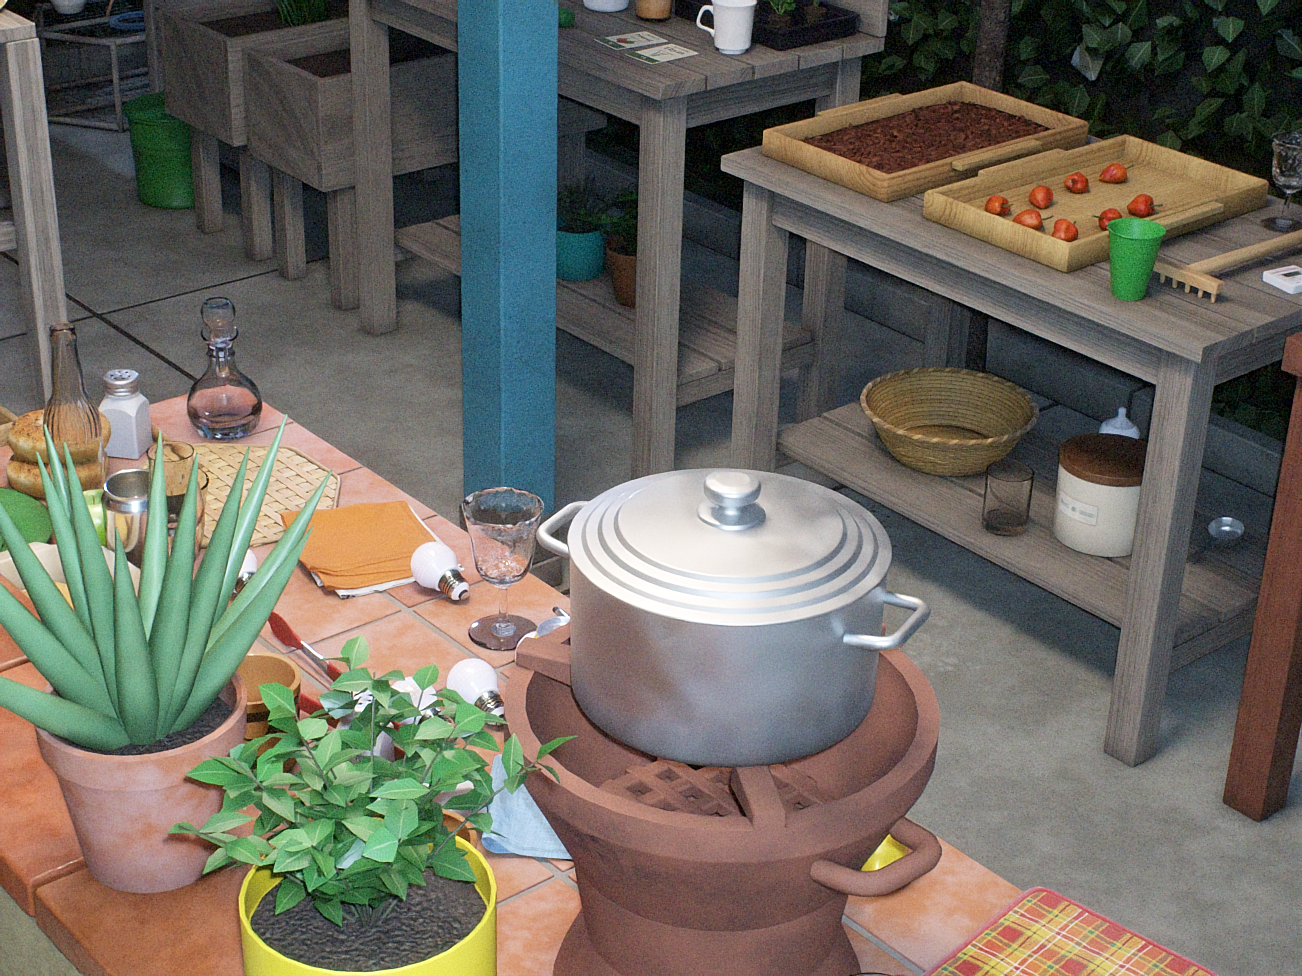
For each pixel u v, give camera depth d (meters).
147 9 5.873
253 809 1.621
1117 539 3.658
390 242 4.835
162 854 1.511
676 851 1.523
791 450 4.011
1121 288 3.240
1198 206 3.496
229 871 1.555
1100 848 3.288
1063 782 3.439
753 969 1.644
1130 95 4.606
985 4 4.225
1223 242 3.485
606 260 4.752
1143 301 3.248
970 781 3.434
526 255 3.609
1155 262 3.303
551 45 3.481
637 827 1.524
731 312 4.514
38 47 2.497
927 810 3.362
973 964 1.786
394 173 4.948
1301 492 3.120
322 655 2.193
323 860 1.196
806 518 1.585
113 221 5.492
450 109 4.984
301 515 1.542
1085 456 3.672
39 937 1.589
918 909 1.861
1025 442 4.059
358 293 5.032
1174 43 4.425
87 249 5.319
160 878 1.524
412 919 1.332
